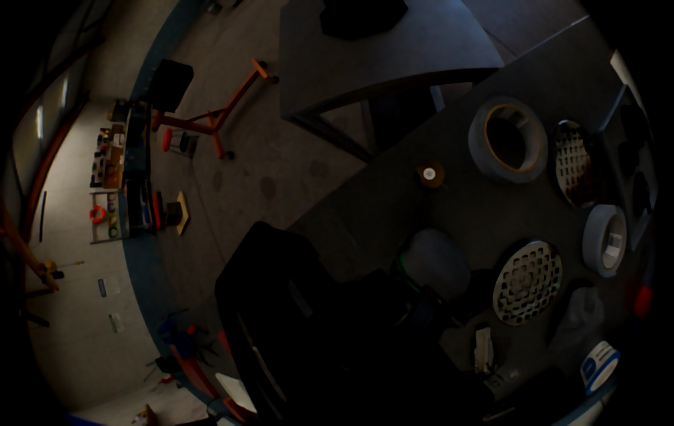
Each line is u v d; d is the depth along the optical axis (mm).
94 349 1092
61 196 1382
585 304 92
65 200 1503
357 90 314
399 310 86
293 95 372
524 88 146
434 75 251
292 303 51
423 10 213
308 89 354
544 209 161
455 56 215
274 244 58
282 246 56
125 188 3093
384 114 861
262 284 57
